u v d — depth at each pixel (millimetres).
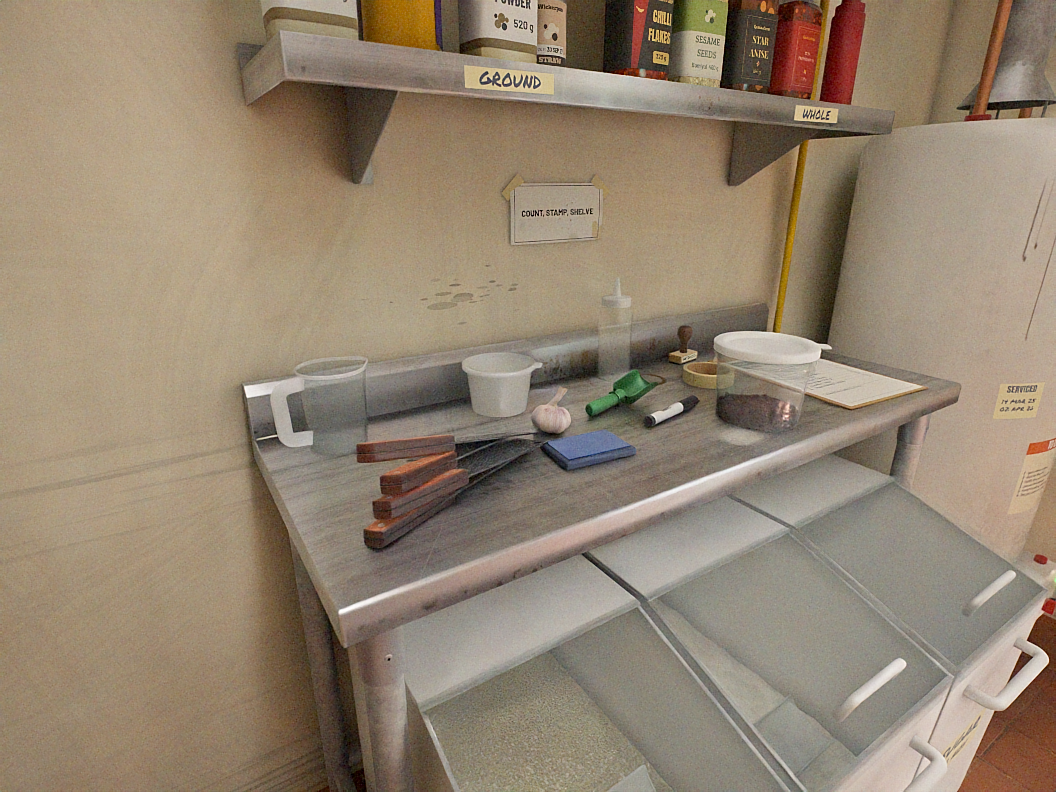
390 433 865
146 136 700
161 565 849
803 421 911
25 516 743
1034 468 1243
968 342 1165
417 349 972
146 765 923
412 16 694
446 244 947
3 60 618
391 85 609
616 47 861
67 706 835
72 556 784
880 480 1140
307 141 795
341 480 725
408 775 640
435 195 913
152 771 931
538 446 780
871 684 706
